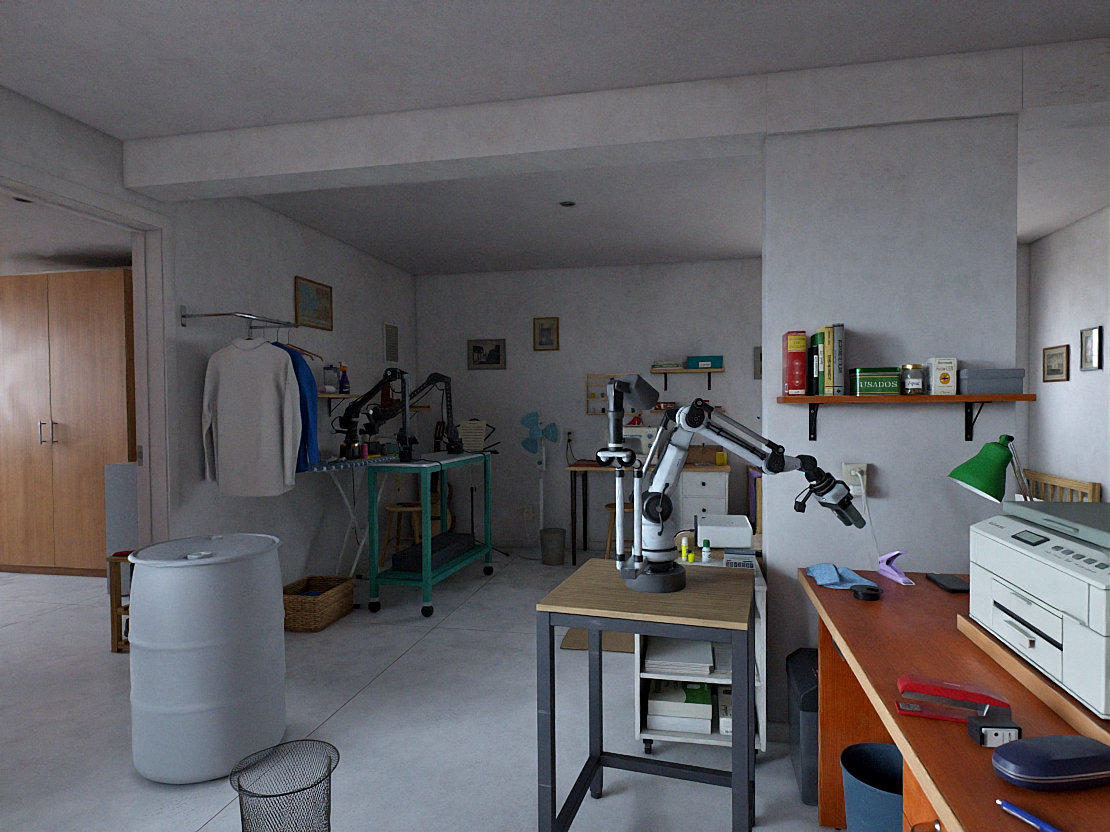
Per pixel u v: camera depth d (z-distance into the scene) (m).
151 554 2.187
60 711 2.635
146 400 3.029
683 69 2.251
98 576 4.731
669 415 1.766
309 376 3.243
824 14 1.939
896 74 2.201
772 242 2.322
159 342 3.022
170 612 2.070
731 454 5.250
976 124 2.184
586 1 1.867
